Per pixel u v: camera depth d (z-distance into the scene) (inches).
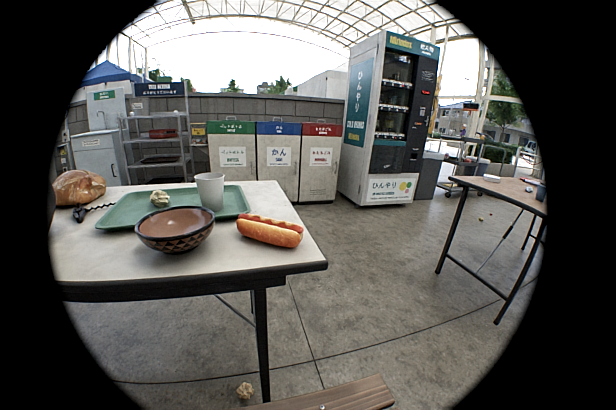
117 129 82.70
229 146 84.13
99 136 71.59
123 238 17.50
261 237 17.36
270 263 15.57
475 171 120.52
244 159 87.44
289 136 88.28
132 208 23.09
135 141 74.61
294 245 16.92
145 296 14.35
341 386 17.51
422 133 91.21
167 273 13.92
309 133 89.78
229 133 82.29
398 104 91.92
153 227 16.41
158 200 23.15
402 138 91.09
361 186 95.73
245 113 106.90
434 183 115.62
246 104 105.37
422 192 115.86
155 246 13.70
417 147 93.31
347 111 103.17
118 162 78.15
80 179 23.42
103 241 16.80
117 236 17.72
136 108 75.25
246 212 21.71
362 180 94.64
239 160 87.11
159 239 13.33
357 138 96.30
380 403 16.02
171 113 88.26
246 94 103.00
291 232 16.56
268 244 17.92
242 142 84.75
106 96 78.17
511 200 34.57
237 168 88.15
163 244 13.58
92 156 73.36
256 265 15.29
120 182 79.89
